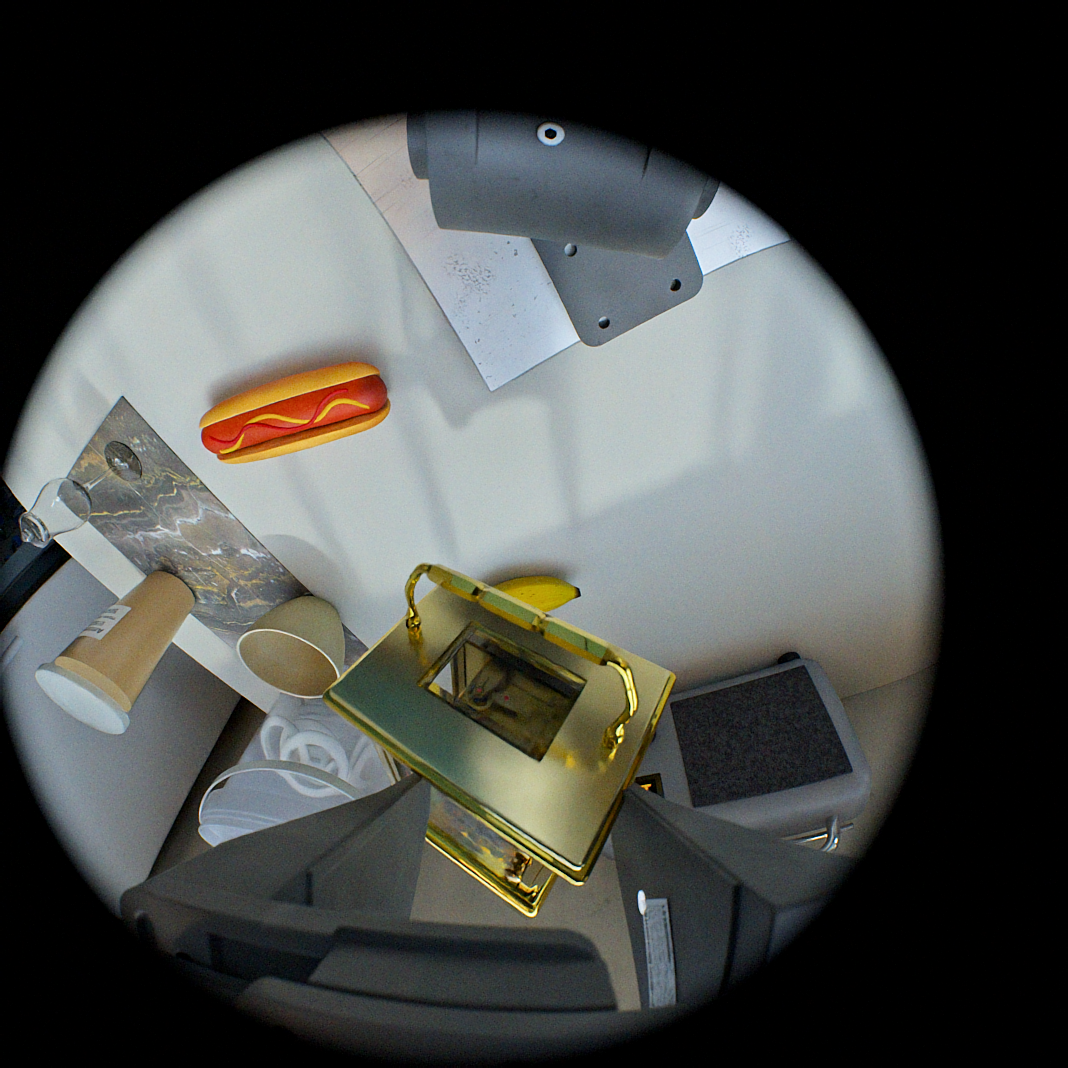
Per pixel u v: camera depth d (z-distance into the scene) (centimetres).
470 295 21.7
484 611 13.8
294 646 43.3
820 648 37.8
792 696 34.5
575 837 9.0
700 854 6.0
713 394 24.9
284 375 27.5
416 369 26.4
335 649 37.4
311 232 21.6
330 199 20.3
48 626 75.9
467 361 25.7
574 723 10.9
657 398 25.6
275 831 6.9
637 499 30.5
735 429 26.0
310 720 44.2
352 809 8.3
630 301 20.1
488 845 17.4
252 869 5.4
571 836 9.0
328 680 41.3
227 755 107.9
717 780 33.8
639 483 29.6
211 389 28.6
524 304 21.7
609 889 43.0
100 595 87.8
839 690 41.6
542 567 35.8
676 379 24.7
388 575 38.6
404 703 11.5
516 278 20.9
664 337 23.2
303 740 41.4
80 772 72.8
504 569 36.4
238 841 6.3
